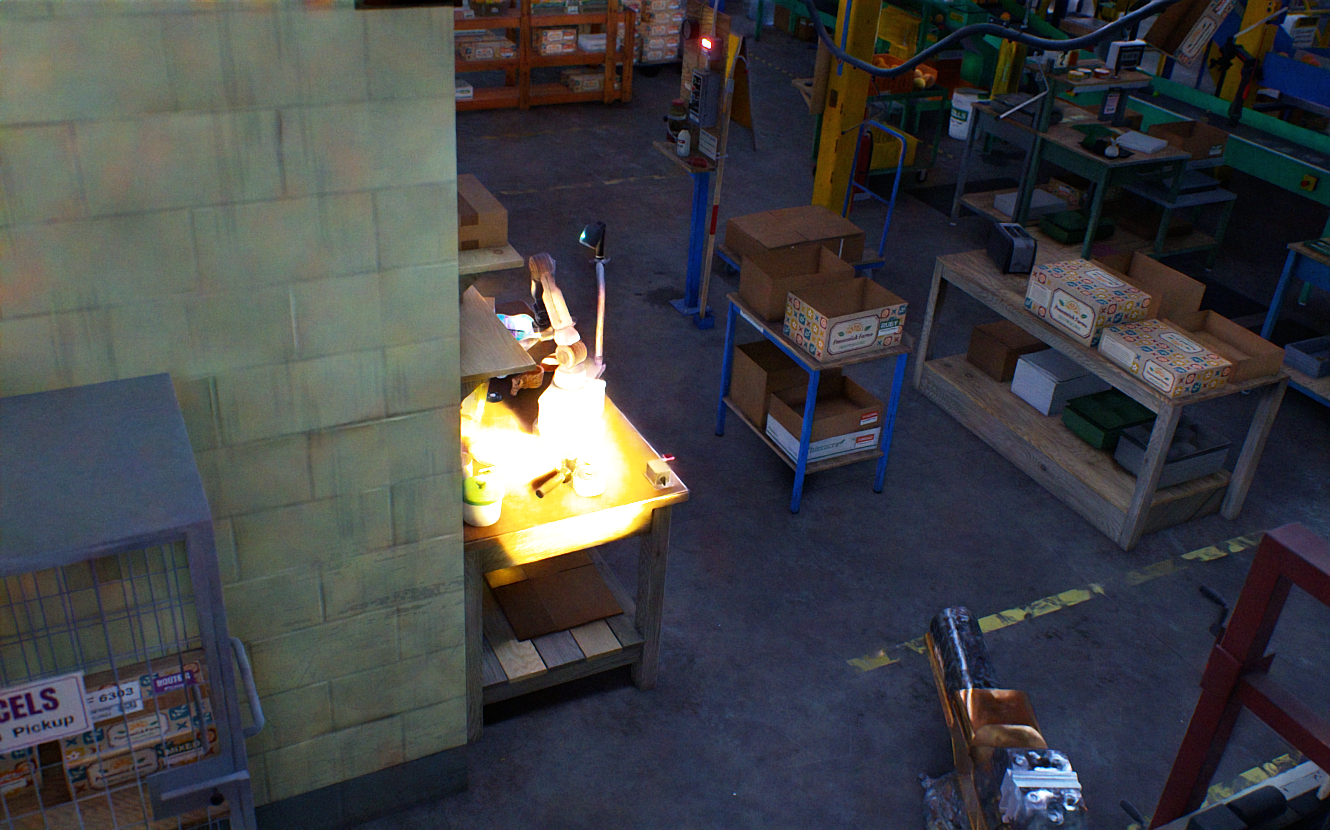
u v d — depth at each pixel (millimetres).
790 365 5798
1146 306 5279
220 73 2503
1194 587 5041
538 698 4243
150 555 2963
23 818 2579
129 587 2979
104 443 2433
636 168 9117
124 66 2416
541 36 10051
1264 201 9380
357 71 2627
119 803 2629
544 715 4174
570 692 4278
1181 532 5385
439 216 2877
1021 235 5958
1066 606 4877
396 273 2897
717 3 6099
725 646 4540
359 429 3057
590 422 4033
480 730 4026
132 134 2484
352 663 3410
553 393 4010
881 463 5424
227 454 2926
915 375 6361
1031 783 3317
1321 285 6098
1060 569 5090
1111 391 5826
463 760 3796
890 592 4883
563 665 4055
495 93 10197
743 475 5560
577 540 3834
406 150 2762
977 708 3702
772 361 5727
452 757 3768
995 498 5527
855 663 4504
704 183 6678
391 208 2813
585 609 4279
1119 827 3907
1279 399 5193
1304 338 7229
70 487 2297
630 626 4236
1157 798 4024
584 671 4137
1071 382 5811
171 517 2236
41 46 2334
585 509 3760
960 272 5896
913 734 4207
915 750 4142
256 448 2953
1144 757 4182
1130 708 4389
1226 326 5348
